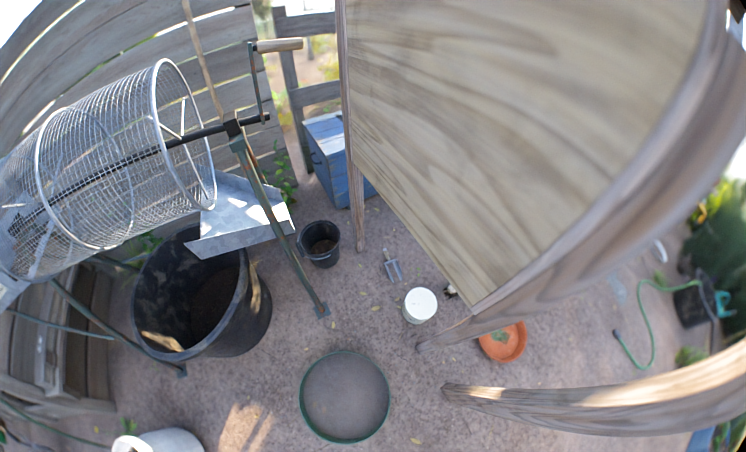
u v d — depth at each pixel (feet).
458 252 1.177
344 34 1.251
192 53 2.017
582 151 0.433
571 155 0.468
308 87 3.578
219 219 1.976
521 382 2.390
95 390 1.489
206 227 1.815
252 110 3.126
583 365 2.343
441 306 3.220
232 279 3.286
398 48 0.902
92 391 1.418
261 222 2.290
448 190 1.058
